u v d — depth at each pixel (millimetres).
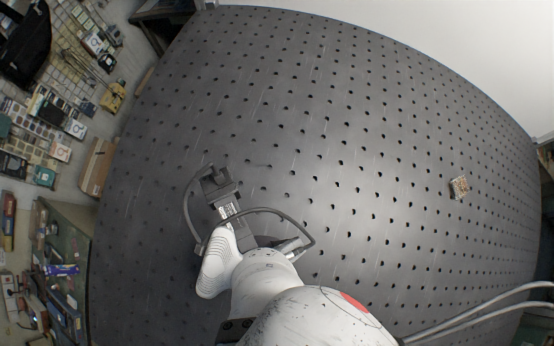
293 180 456
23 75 270
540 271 1052
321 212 443
